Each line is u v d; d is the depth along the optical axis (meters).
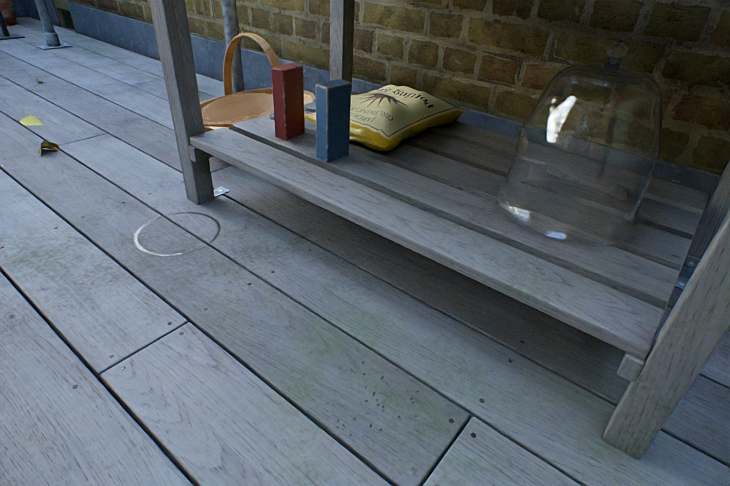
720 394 0.653
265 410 0.592
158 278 0.801
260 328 0.713
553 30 1.021
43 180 1.075
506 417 0.602
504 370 0.669
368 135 0.895
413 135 0.979
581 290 0.577
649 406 0.520
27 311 0.717
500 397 0.628
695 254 0.855
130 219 0.954
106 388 0.635
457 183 0.817
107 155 1.208
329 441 0.561
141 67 1.957
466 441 0.570
